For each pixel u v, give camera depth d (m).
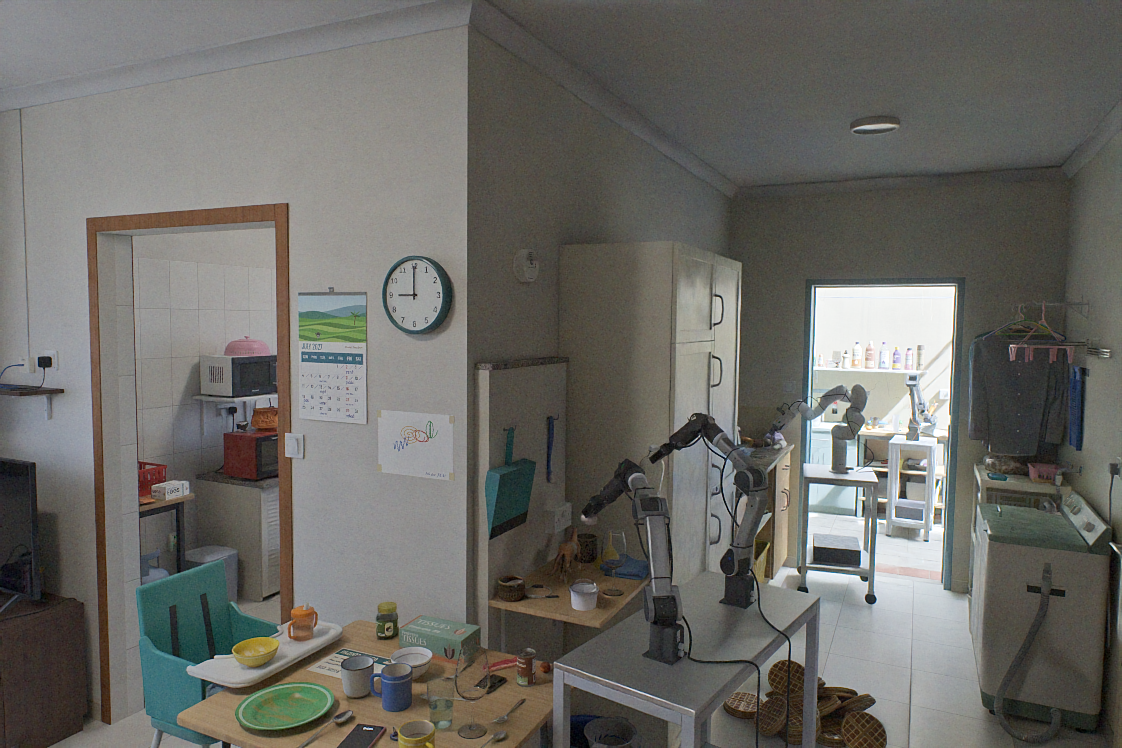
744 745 3.119
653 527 2.058
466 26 2.274
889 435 6.599
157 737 2.250
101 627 3.204
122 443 3.216
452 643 2.216
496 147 2.451
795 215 5.239
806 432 5.292
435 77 2.332
